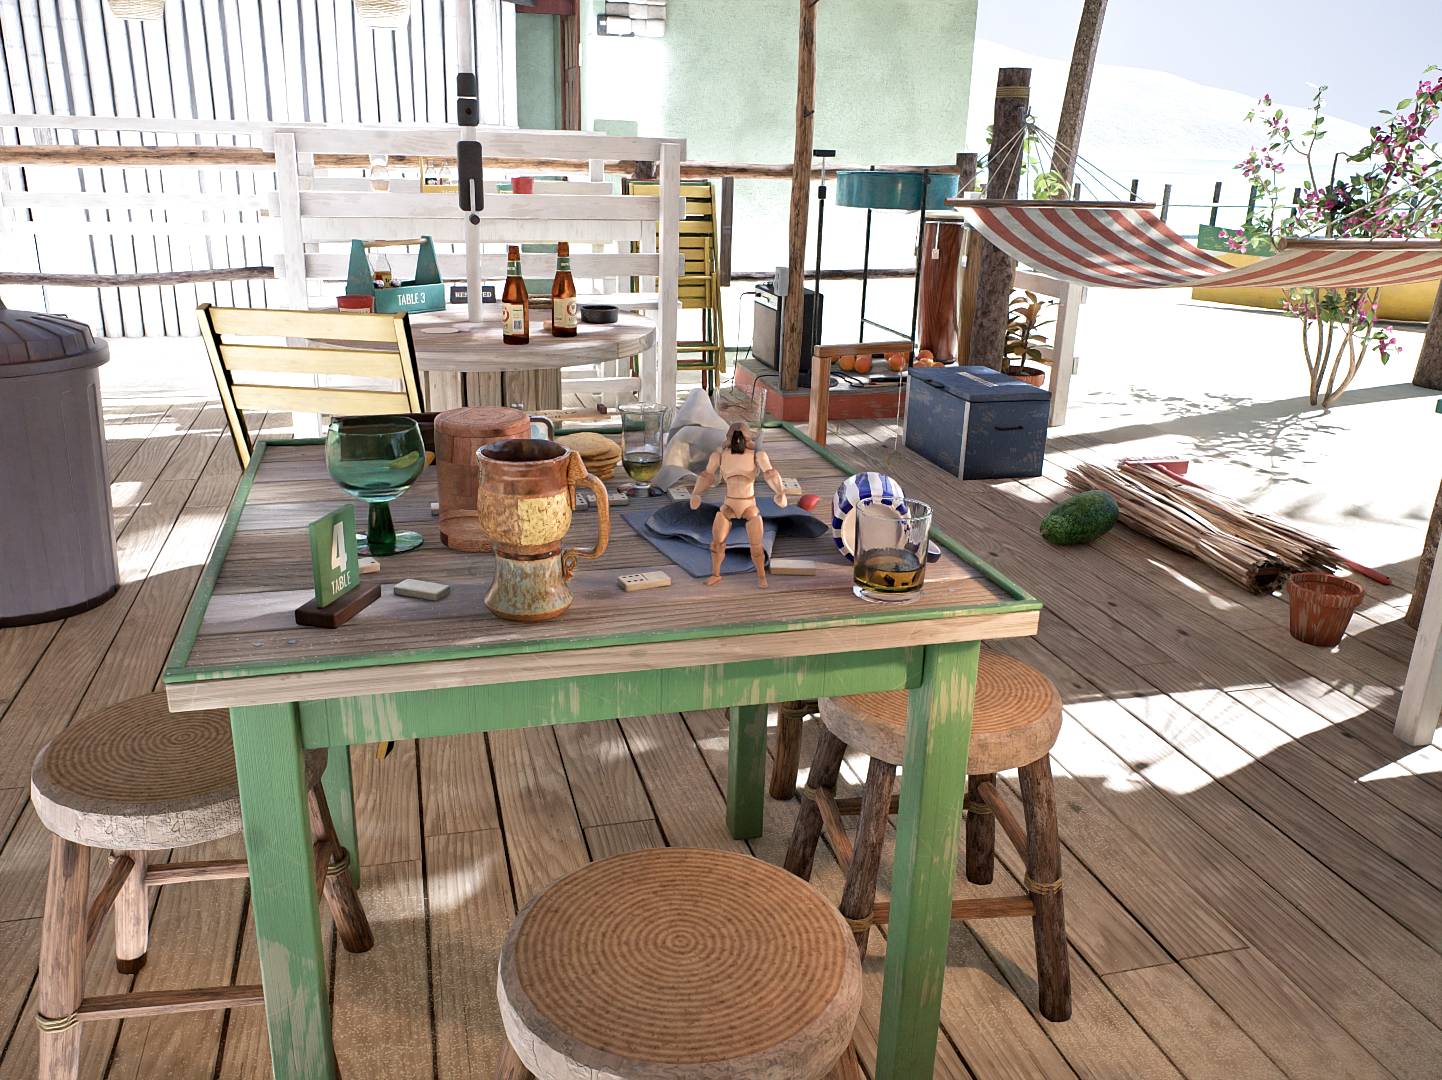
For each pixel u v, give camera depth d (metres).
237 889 1.929
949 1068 1.595
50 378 2.787
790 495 1.580
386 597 1.195
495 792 2.243
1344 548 3.771
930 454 4.672
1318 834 2.173
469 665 1.063
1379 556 3.721
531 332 2.962
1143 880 2.019
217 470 4.287
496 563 1.149
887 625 1.166
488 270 4.092
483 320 3.133
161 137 6.619
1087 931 1.884
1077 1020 1.691
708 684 1.201
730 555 1.335
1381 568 3.597
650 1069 0.973
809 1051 1.008
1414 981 1.790
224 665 1.015
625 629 1.134
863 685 1.251
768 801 2.230
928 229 5.774
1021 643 2.977
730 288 6.886
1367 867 2.075
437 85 6.908
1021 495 4.255
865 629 1.160
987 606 1.193
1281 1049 1.646
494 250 6.947
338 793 1.871
